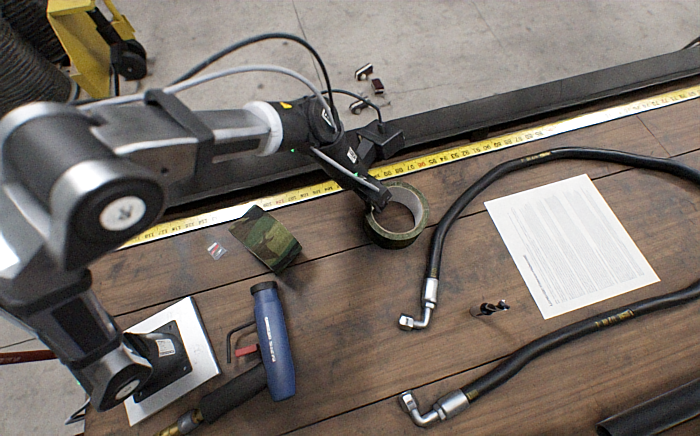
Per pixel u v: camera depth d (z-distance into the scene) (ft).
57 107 0.685
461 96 6.184
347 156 1.430
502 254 1.858
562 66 6.508
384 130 1.545
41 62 5.118
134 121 0.720
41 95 5.132
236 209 1.955
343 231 1.918
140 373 1.190
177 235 1.909
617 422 1.442
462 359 1.632
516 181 2.057
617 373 1.605
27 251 0.633
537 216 1.956
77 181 0.579
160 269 1.824
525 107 2.262
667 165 2.032
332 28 6.985
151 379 1.397
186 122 0.788
